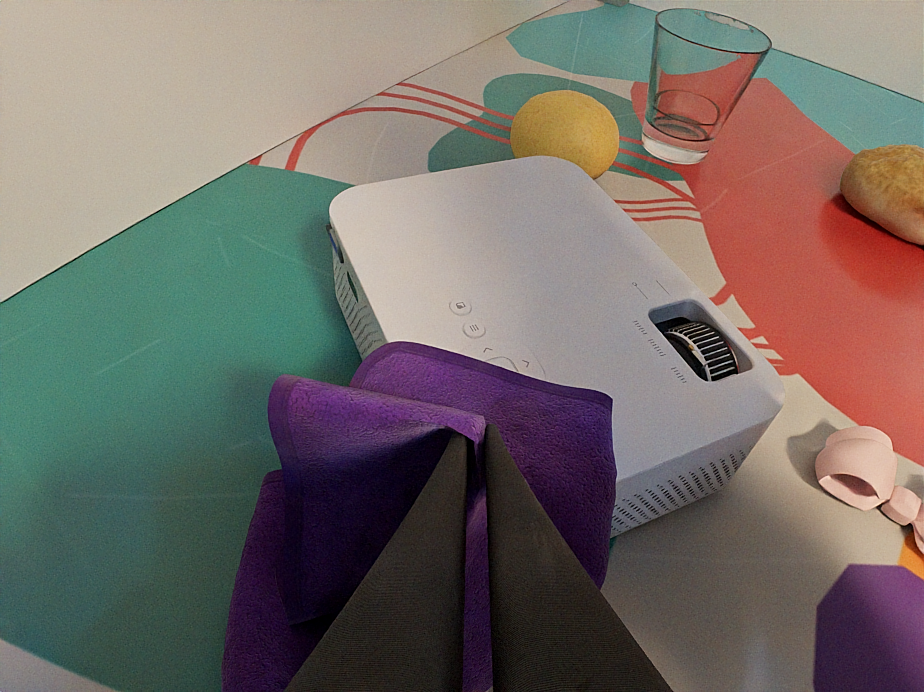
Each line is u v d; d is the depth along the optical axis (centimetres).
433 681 6.8
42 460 26.1
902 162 41.1
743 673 22.0
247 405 29.0
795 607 23.9
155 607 22.3
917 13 58.1
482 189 31.3
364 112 49.7
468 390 21.8
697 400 22.7
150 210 38.3
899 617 23.7
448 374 22.3
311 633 21.6
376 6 46.6
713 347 25.2
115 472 26.0
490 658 17.9
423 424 16.0
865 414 31.2
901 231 41.8
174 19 33.2
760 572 24.9
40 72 28.4
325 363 31.1
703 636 22.9
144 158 36.1
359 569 19.7
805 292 37.8
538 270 27.1
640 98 55.5
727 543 25.7
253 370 30.5
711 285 37.5
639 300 26.3
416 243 27.9
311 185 41.9
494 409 21.1
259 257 36.4
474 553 17.2
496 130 49.0
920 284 39.5
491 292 25.9
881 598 24.2
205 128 38.9
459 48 59.2
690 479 23.9
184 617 22.1
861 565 25.3
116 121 33.3
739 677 21.9
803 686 21.7
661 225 41.6
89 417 27.8
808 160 50.2
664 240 40.4
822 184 47.5
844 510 27.1
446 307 25.1
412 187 31.0
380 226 28.6
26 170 30.2
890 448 27.6
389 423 16.0
